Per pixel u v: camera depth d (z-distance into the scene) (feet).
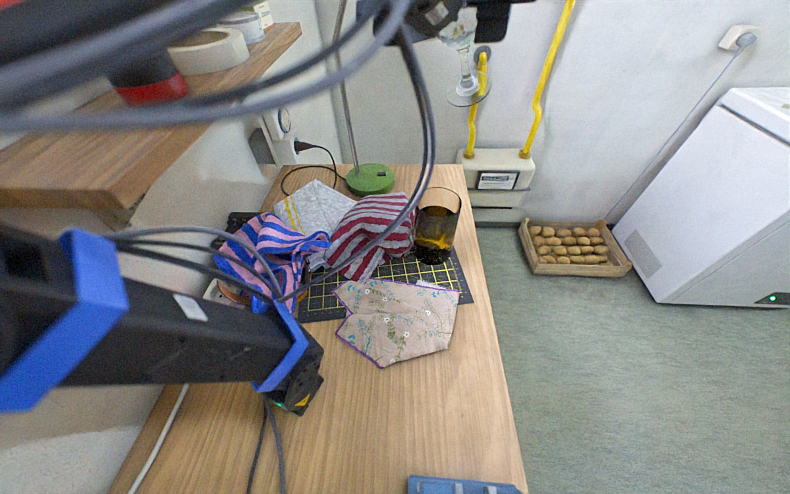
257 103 0.332
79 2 0.291
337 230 1.700
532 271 5.034
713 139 3.696
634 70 3.589
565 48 3.466
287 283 1.415
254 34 1.412
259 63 1.265
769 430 3.429
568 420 3.582
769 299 4.163
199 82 1.071
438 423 1.193
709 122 3.750
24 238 0.446
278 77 0.361
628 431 3.481
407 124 4.332
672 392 3.741
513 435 1.155
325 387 1.305
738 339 4.160
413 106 4.121
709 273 3.831
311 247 1.470
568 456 3.344
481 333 1.445
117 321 0.480
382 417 1.216
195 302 0.705
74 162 0.717
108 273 0.494
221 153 1.711
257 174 2.129
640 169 4.631
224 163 1.742
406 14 0.727
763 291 4.049
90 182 0.654
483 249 5.493
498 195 4.424
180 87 0.964
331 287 1.657
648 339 4.214
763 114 3.182
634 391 3.767
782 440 3.361
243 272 1.490
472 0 0.799
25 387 0.418
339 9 1.482
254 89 0.351
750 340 4.143
